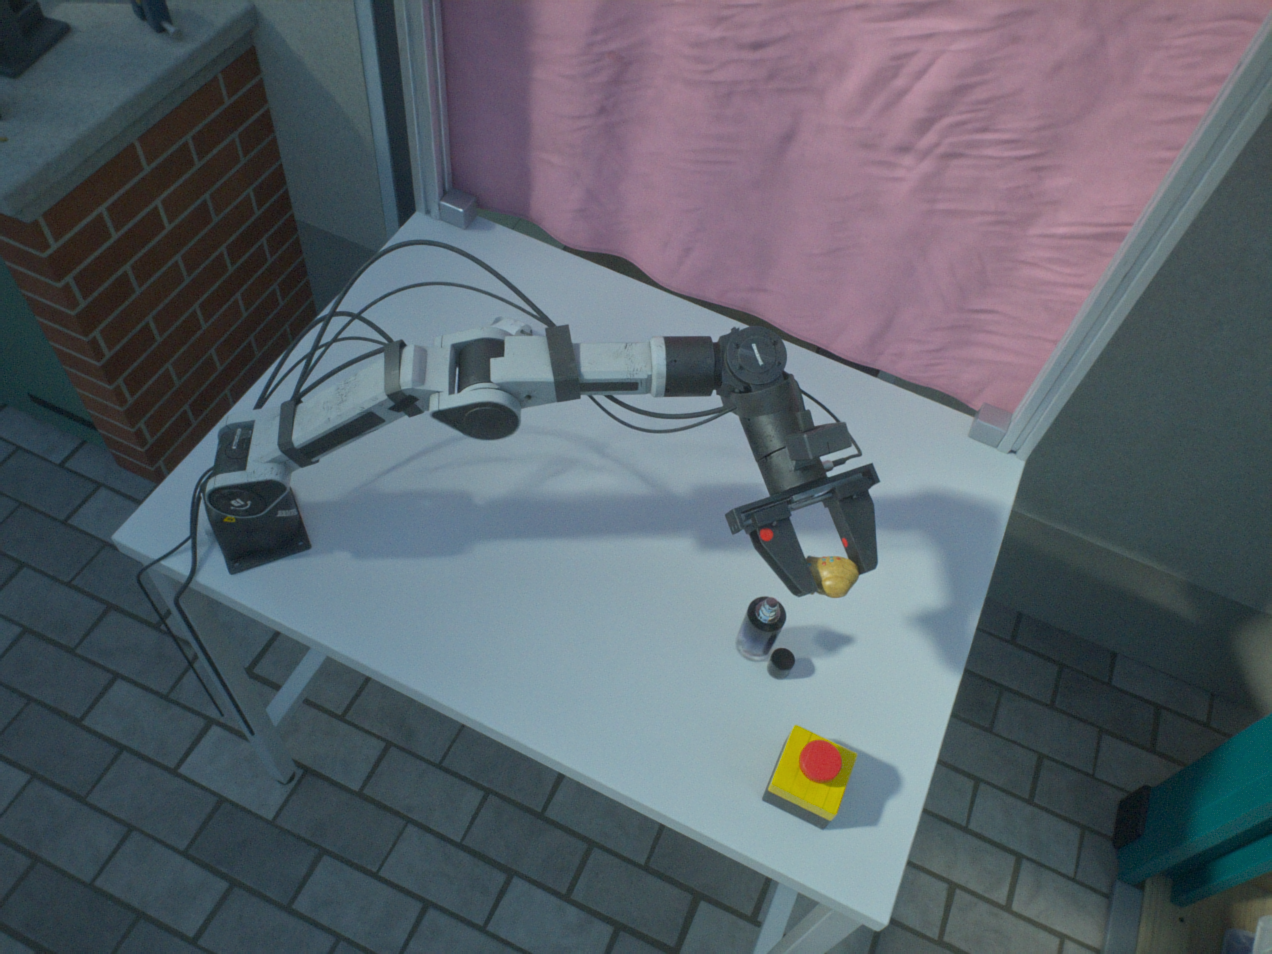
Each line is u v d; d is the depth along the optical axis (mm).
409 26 1239
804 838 1020
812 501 954
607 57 1211
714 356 954
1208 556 1834
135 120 1643
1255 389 1541
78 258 1671
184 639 1949
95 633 1935
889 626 1167
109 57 1662
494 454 1247
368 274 1395
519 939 1709
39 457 2144
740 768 1054
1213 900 1844
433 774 1852
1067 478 1834
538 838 1806
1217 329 1492
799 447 888
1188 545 1834
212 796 1790
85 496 2102
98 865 1708
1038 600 2120
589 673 1097
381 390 946
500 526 1189
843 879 1001
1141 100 989
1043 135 1055
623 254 1460
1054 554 1995
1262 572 1809
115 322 1810
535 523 1197
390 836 1781
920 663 1144
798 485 938
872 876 1005
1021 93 1030
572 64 1235
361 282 1385
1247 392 1550
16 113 1563
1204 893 1754
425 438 1250
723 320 1415
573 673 1095
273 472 1008
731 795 1037
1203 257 1419
